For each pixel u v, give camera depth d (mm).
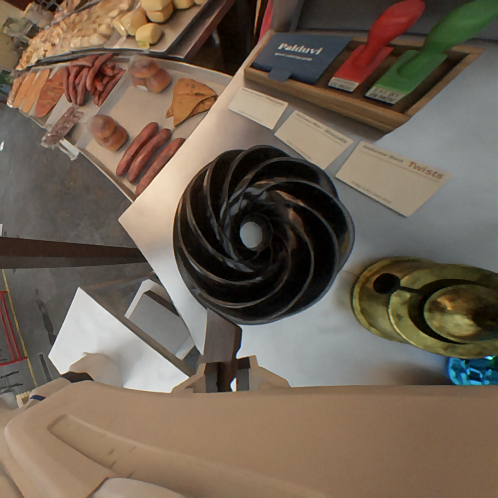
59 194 1912
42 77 1108
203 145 194
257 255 104
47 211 2084
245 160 102
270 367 77
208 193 136
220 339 72
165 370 268
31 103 1202
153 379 283
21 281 2523
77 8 652
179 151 231
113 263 575
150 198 282
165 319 643
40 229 2183
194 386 56
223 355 59
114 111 569
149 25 265
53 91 898
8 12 1724
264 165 80
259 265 98
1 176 3853
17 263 344
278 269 76
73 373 348
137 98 476
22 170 2844
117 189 1287
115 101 552
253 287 94
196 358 663
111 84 537
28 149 2743
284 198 70
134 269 1126
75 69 562
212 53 302
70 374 345
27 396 1858
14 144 3394
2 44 3359
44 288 2013
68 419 59
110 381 337
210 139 182
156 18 252
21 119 3284
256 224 133
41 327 2007
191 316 202
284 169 67
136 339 345
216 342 80
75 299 529
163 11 210
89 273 1469
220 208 132
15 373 2603
